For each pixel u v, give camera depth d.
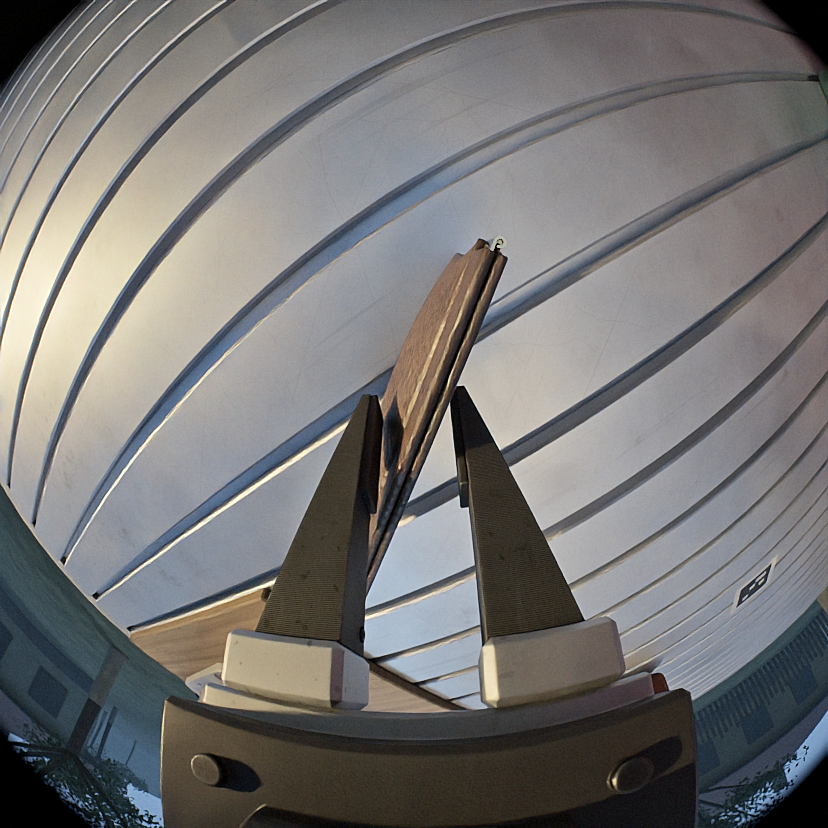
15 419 0.160
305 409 0.154
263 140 0.110
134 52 0.066
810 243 0.109
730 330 0.137
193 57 0.081
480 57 0.093
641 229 0.132
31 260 0.111
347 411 0.167
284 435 0.159
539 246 0.127
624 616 0.224
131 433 0.159
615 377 0.148
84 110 0.076
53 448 0.176
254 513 0.177
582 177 0.115
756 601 0.259
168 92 0.088
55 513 0.194
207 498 0.174
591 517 0.179
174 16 0.060
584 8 0.077
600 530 0.183
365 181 0.118
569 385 0.150
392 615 0.209
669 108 0.094
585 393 0.151
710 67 0.073
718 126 0.092
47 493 0.185
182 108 0.098
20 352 0.135
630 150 0.107
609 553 0.191
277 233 0.125
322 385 0.150
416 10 0.081
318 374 0.148
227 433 0.158
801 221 0.104
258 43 0.086
